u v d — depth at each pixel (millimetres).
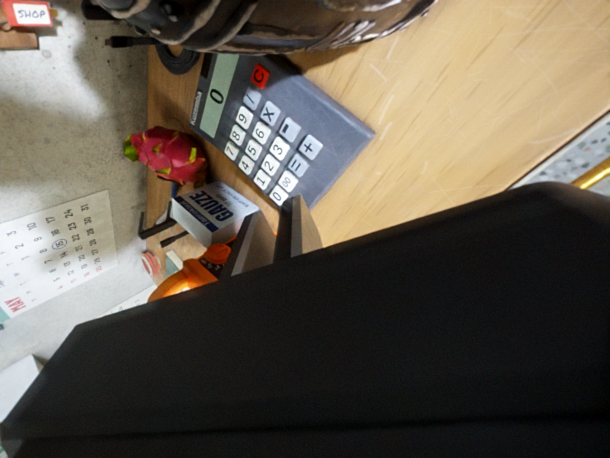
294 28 105
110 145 508
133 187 621
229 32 91
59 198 514
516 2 150
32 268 587
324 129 242
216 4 77
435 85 188
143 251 834
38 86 372
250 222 102
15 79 351
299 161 269
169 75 413
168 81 421
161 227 452
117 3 82
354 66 221
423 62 188
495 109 171
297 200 98
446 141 195
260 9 87
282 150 278
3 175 421
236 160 338
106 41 330
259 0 80
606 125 589
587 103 145
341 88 235
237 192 395
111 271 794
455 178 199
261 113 283
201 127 348
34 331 748
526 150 167
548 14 144
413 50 190
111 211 627
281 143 276
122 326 56
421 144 206
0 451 814
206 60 294
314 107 240
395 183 230
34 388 54
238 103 299
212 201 372
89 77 406
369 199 252
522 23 151
